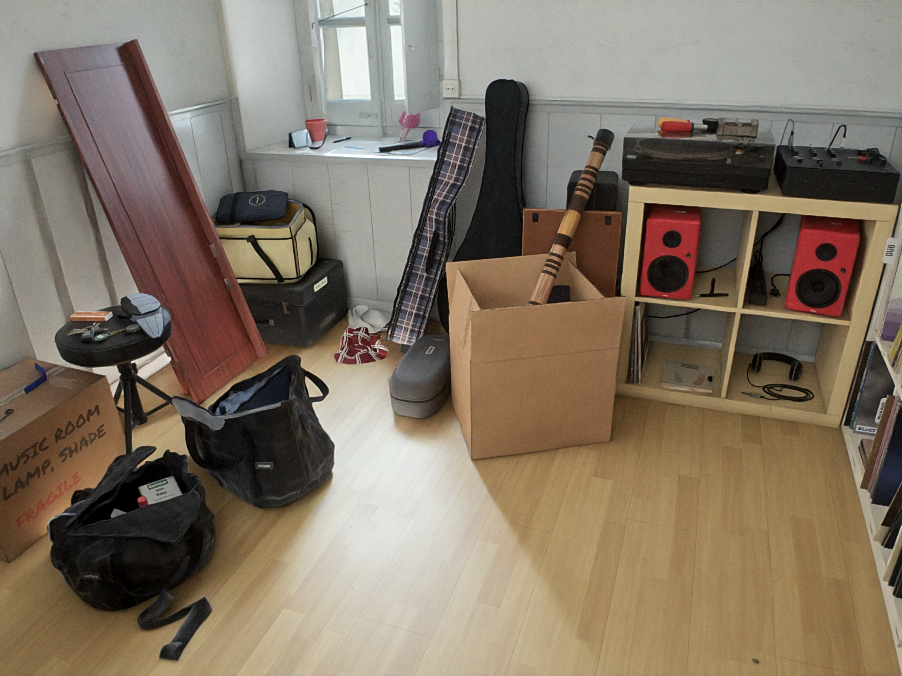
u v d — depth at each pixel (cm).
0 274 207.6
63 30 217.2
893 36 206.4
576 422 218.4
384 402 251.8
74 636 159.0
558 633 156.9
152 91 245.3
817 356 253.1
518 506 197.7
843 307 219.4
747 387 243.0
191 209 261.2
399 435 232.3
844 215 196.9
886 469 179.9
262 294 287.2
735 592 165.4
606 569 174.3
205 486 210.2
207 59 284.6
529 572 174.5
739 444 220.6
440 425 237.0
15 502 180.7
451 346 235.8
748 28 220.4
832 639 151.2
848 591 163.5
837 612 158.0
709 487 201.9
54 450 190.8
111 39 236.2
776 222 243.2
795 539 180.6
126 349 198.1
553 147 260.3
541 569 175.2
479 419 211.4
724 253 254.8
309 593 170.3
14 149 204.9
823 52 215.6
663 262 224.7
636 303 236.6
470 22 251.6
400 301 263.2
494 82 241.0
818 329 254.4
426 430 234.5
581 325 201.3
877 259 198.9
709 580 169.3
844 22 209.7
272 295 285.5
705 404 240.2
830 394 224.0
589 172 228.0
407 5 273.6
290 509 199.5
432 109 315.9
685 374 250.6
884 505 183.4
